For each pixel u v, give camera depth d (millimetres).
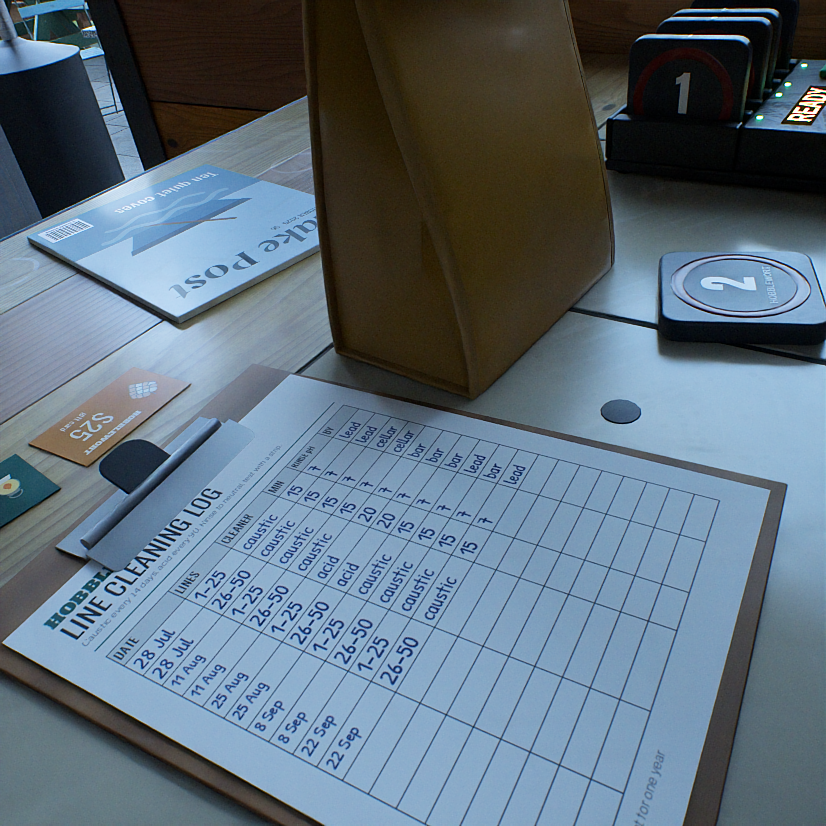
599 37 1000
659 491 355
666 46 601
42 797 277
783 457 369
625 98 838
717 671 279
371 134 413
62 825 268
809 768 253
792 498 348
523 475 374
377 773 264
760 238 547
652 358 447
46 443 451
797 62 708
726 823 243
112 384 494
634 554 327
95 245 671
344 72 389
